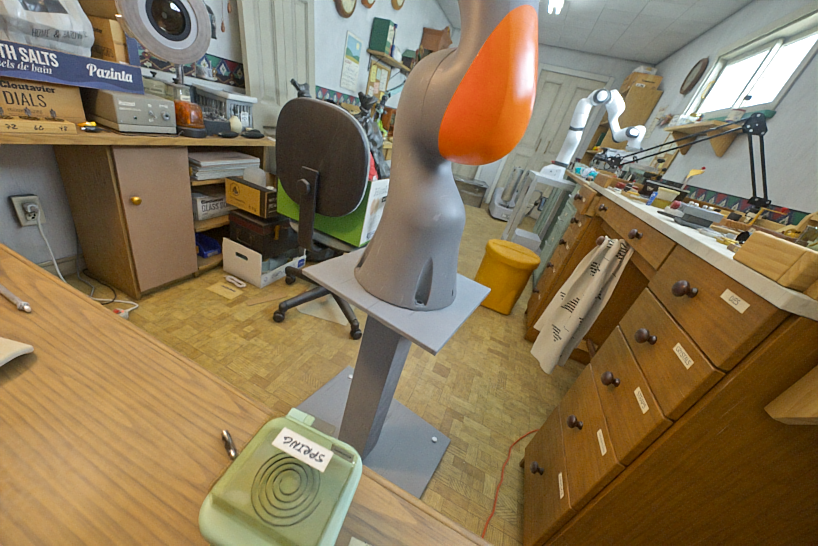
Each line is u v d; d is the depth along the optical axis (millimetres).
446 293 627
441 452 1062
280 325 1442
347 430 931
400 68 3293
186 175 1332
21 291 400
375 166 1351
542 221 3496
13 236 1203
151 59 1385
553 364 1220
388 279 595
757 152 1522
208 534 188
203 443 293
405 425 1121
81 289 1345
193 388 339
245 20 1573
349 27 2489
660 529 594
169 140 1167
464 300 687
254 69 1691
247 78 1679
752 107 1681
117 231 1220
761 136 1233
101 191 1162
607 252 1062
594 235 1491
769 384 438
